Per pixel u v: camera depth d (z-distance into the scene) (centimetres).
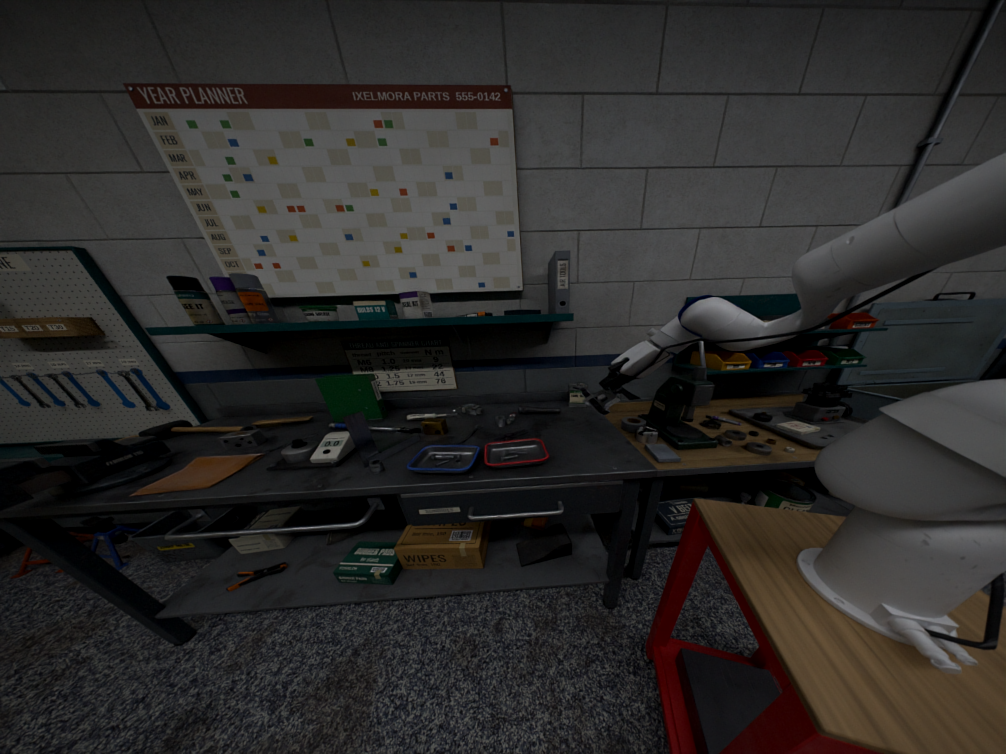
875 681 25.3
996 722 22.5
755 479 125.9
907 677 25.5
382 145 71.9
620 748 62.3
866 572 29.5
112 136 70.8
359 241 81.6
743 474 119.1
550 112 73.8
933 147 82.8
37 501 56.1
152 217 79.0
